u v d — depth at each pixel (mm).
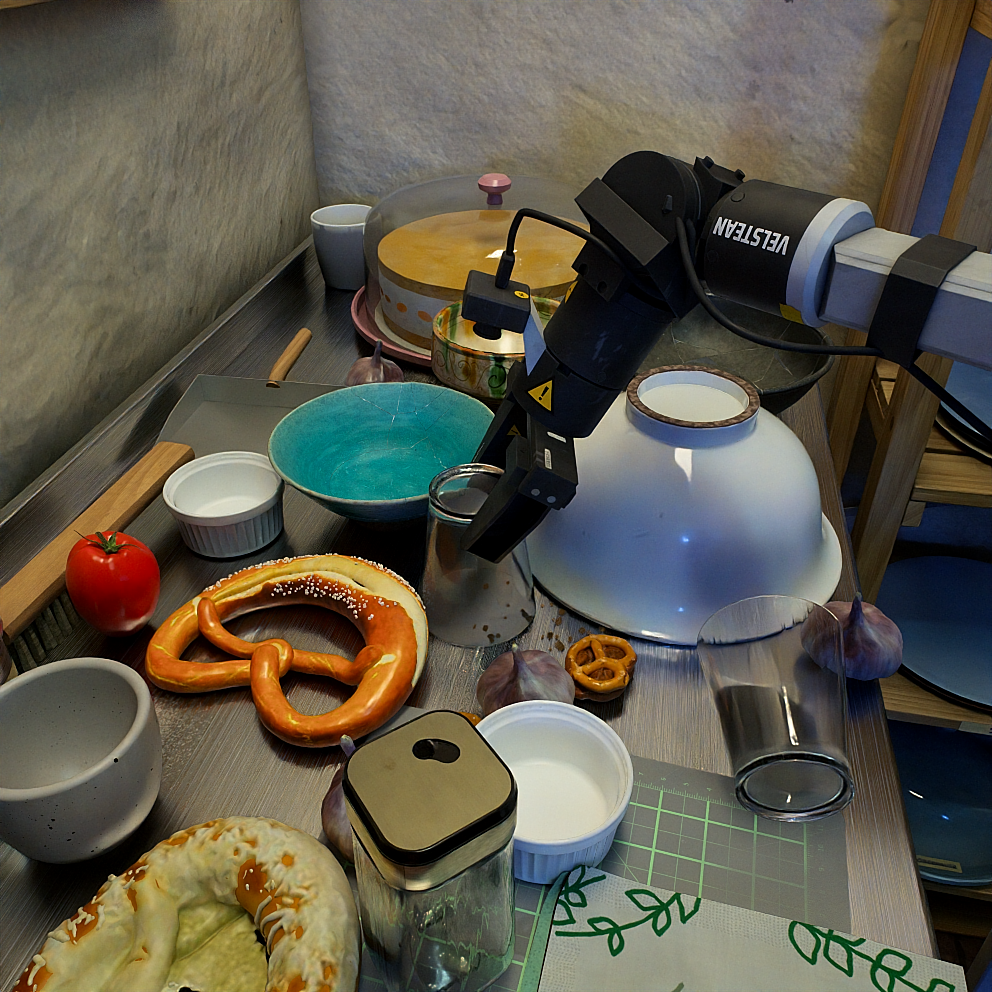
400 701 538
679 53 1043
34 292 698
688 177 434
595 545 612
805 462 628
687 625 598
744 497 587
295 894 410
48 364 723
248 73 996
